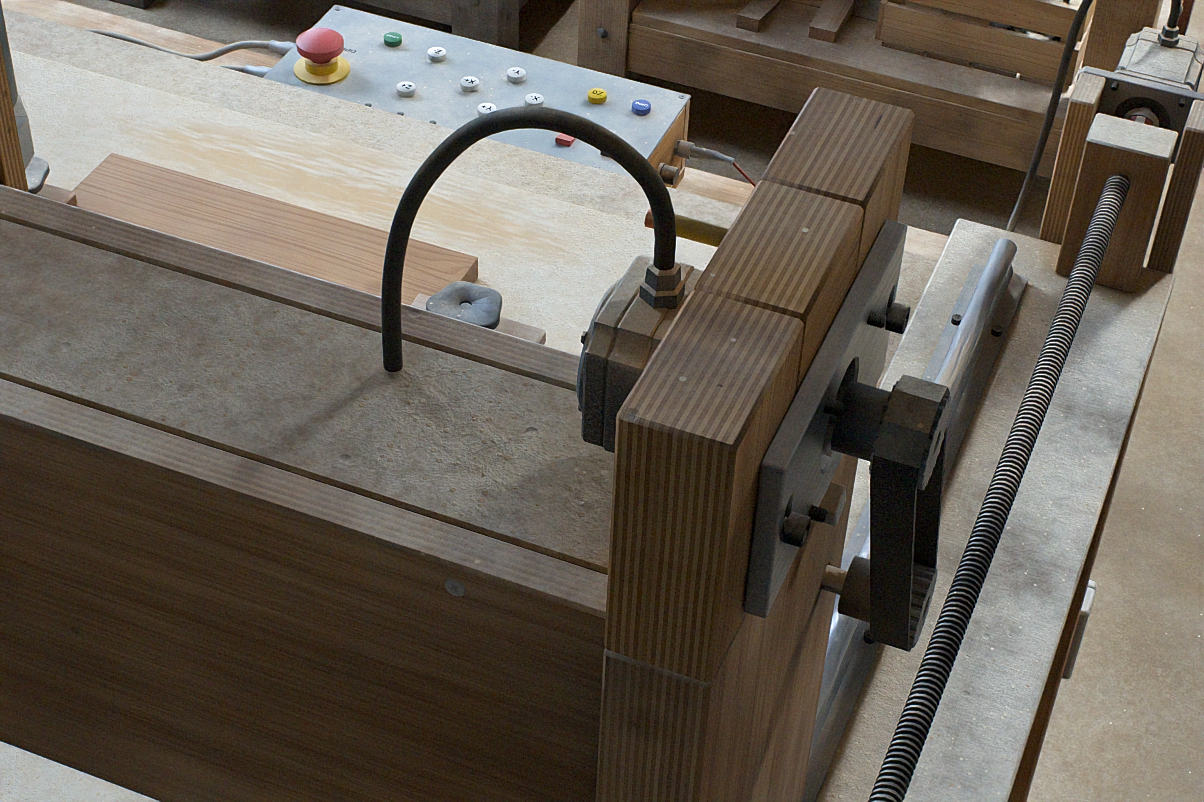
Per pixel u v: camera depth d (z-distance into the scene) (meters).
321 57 1.716
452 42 1.788
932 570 0.793
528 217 1.511
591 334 0.668
